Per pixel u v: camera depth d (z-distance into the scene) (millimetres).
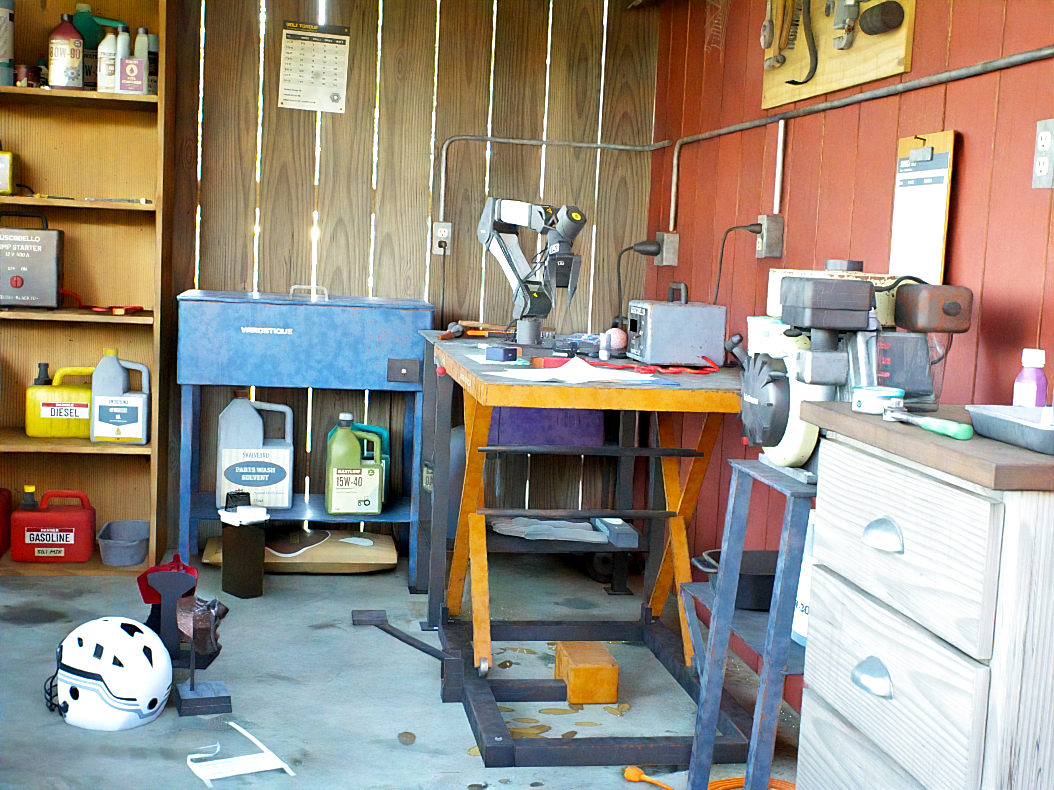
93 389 4217
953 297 2155
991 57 2441
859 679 1785
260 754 2829
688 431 4226
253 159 4532
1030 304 2287
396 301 4370
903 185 2715
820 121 3232
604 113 4709
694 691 3306
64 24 4128
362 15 4539
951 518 1606
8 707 3046
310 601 4051
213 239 4539
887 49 2834
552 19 4644
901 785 1715
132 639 2947
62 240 4301
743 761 2919
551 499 4830
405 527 4675
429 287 4676
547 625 3753
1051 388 2217
